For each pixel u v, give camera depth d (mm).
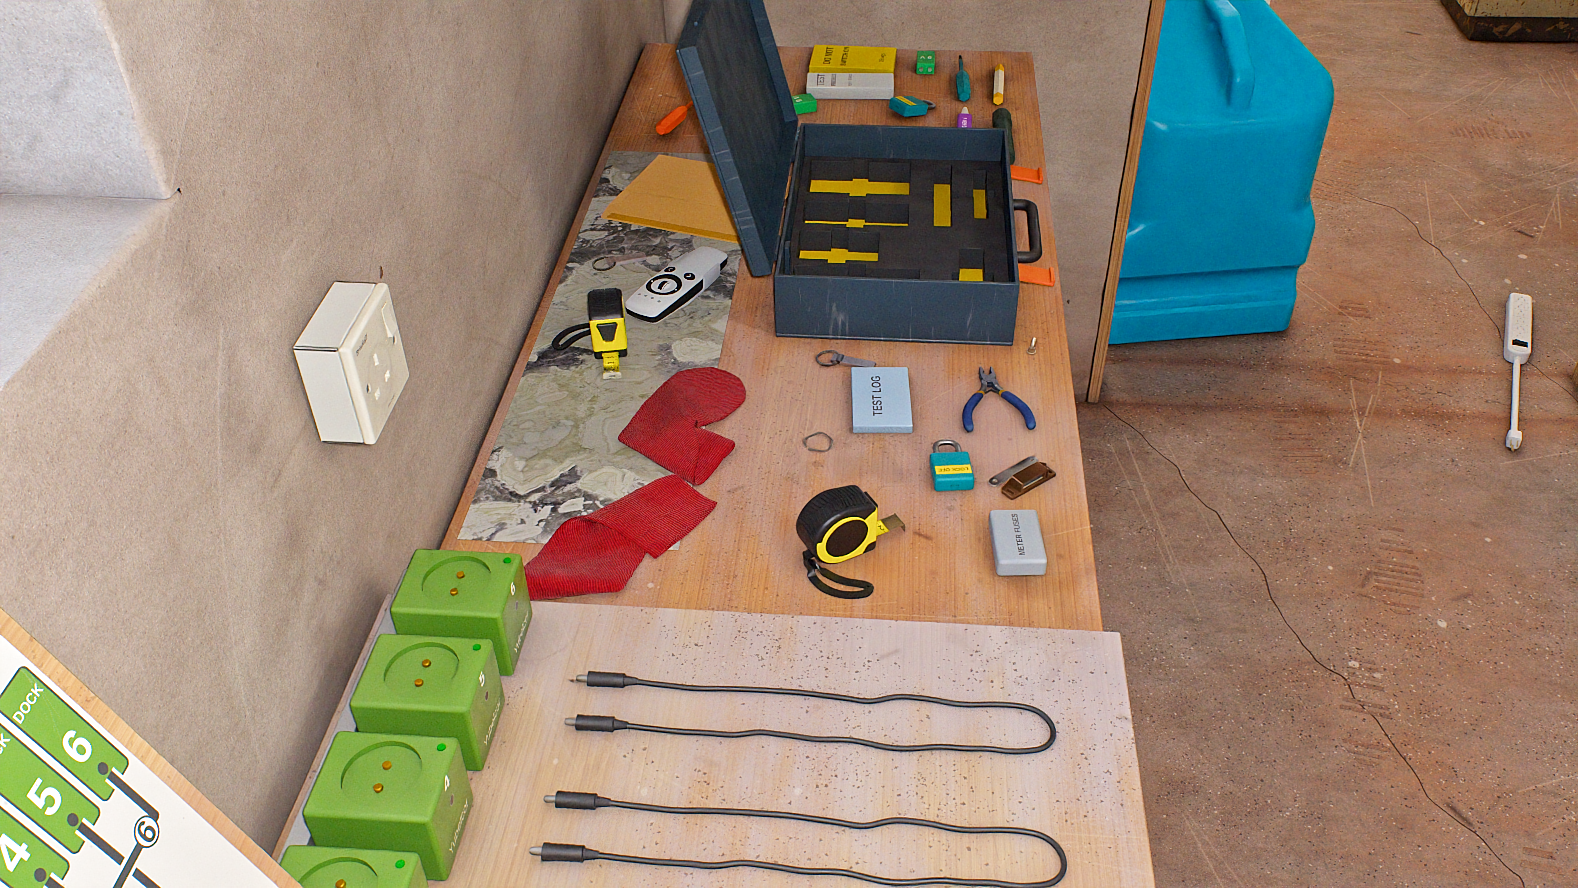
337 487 1027
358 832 881
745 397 1414
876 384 1415
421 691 954
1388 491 2523
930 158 1736
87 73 732
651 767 981
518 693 1036
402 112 1130
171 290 783
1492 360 2832
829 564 1224
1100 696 1027
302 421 963
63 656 696
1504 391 2751
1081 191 2442
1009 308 1450
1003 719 1011
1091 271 2544
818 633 1079
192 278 805
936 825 937
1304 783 2026
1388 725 2108
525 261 1511
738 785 968
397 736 918
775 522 1268
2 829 526
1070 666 1050
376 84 1073
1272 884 1897
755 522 1268
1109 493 2527
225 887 620
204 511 831
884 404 1388
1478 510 2481
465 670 962
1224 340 2900
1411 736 2091
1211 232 2729
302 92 942
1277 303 2864
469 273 1325
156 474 776
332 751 909
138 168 765
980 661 1055
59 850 547
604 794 964
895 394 1401
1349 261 3134
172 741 806
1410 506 2490
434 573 1044
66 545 695
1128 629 2265
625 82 2000
